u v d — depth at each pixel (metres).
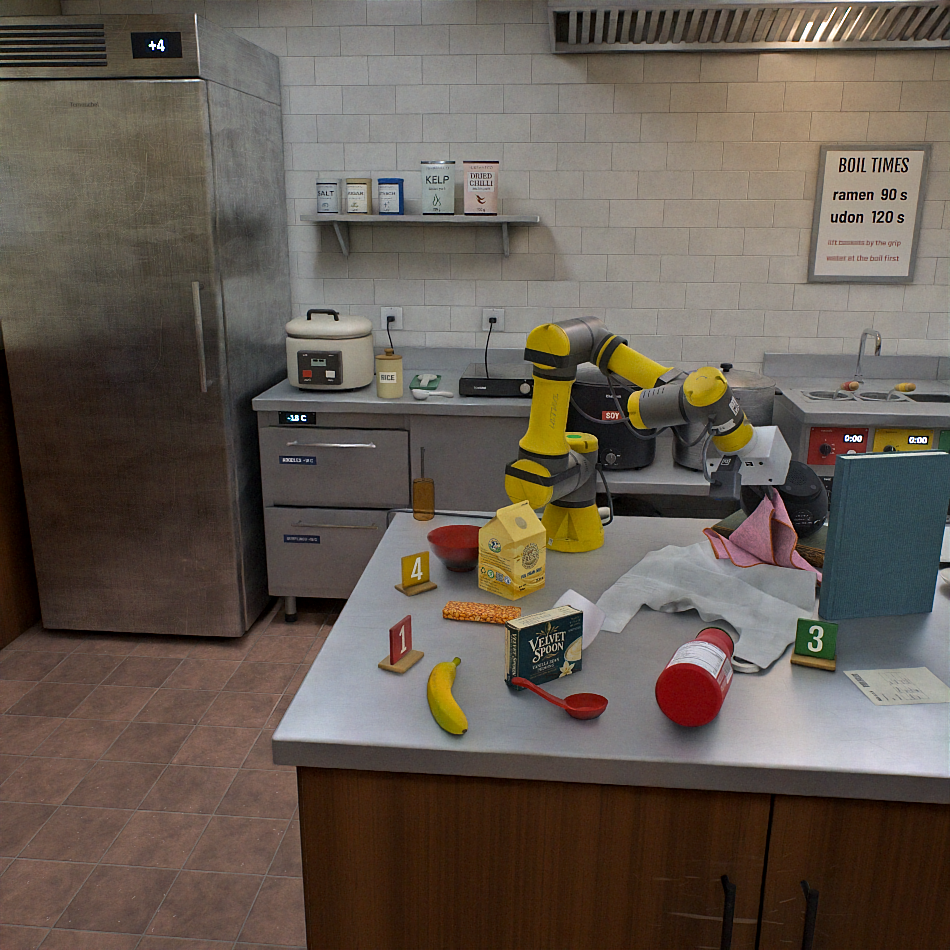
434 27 3.316
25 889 2.054
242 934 1.929
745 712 1.170
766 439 1.447
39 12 3.278
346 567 3.238
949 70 3.201
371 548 3.209
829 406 2.996
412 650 1.315
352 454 3.120
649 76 3.295
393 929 1.185
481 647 1.340
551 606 1.480
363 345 3.176
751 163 3.343
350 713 1.164
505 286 3.546
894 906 1.107
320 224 3.546
